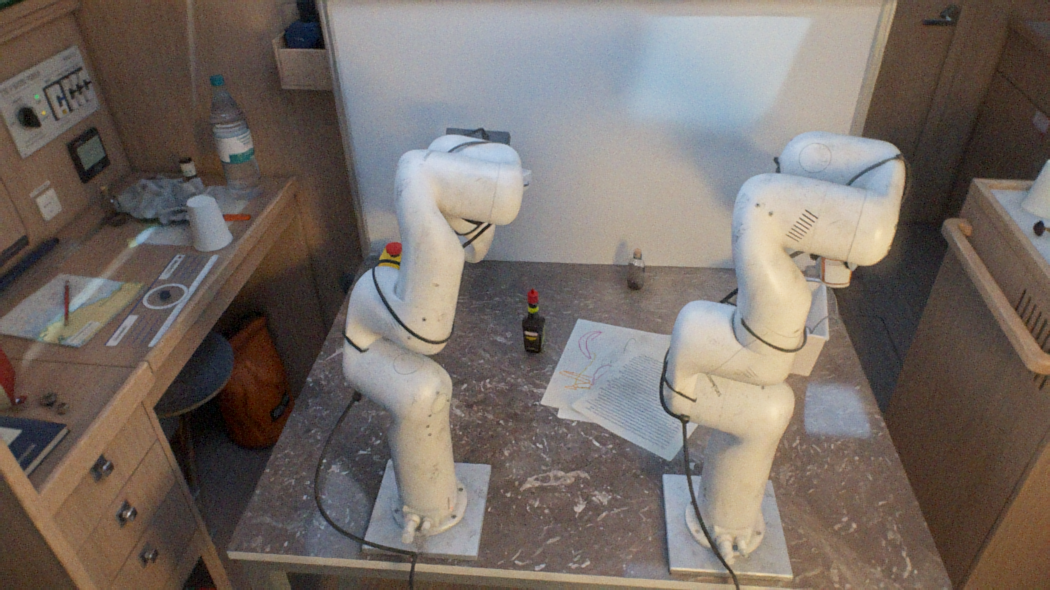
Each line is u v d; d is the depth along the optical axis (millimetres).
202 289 1574
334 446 1359
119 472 1367
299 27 1701
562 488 1272
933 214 3339
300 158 1992
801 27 1455
